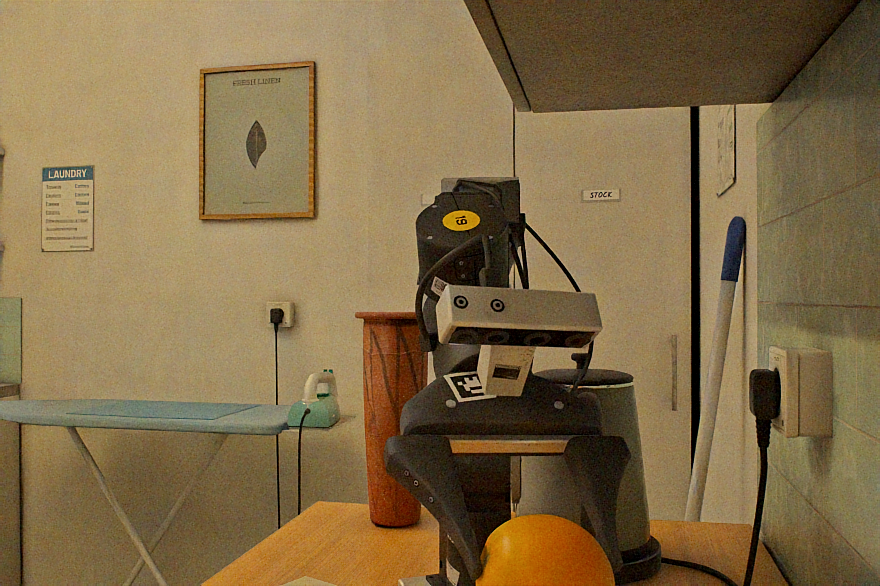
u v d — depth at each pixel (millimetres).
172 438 2663
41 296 2772
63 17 2761
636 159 1816
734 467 1308
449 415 451
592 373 901
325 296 2553
